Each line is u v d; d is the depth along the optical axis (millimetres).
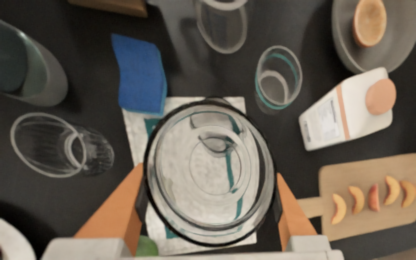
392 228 613
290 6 442
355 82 292
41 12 366
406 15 457
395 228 616
